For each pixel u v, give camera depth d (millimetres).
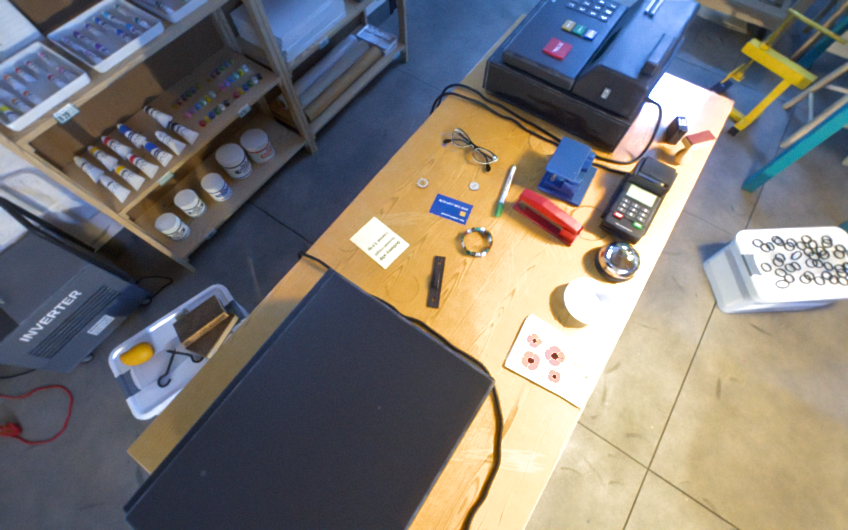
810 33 2440
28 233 1441
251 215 1907
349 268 752
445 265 754
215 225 1747
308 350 532
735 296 1601
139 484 1436
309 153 2063
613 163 853
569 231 743
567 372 667
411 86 2261
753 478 1438
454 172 845
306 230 1872
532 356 678
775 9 2227
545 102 856
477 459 616
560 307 719
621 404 1545
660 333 1662
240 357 683
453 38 2430
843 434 1499
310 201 1940
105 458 1471
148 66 1465
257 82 1581
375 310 555
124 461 1467
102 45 1140
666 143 876
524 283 738
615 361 1614
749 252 1536
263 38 1447
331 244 774
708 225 1877
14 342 1281
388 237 779
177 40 1502
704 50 2379
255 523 450
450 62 2342
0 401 1556
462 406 502
